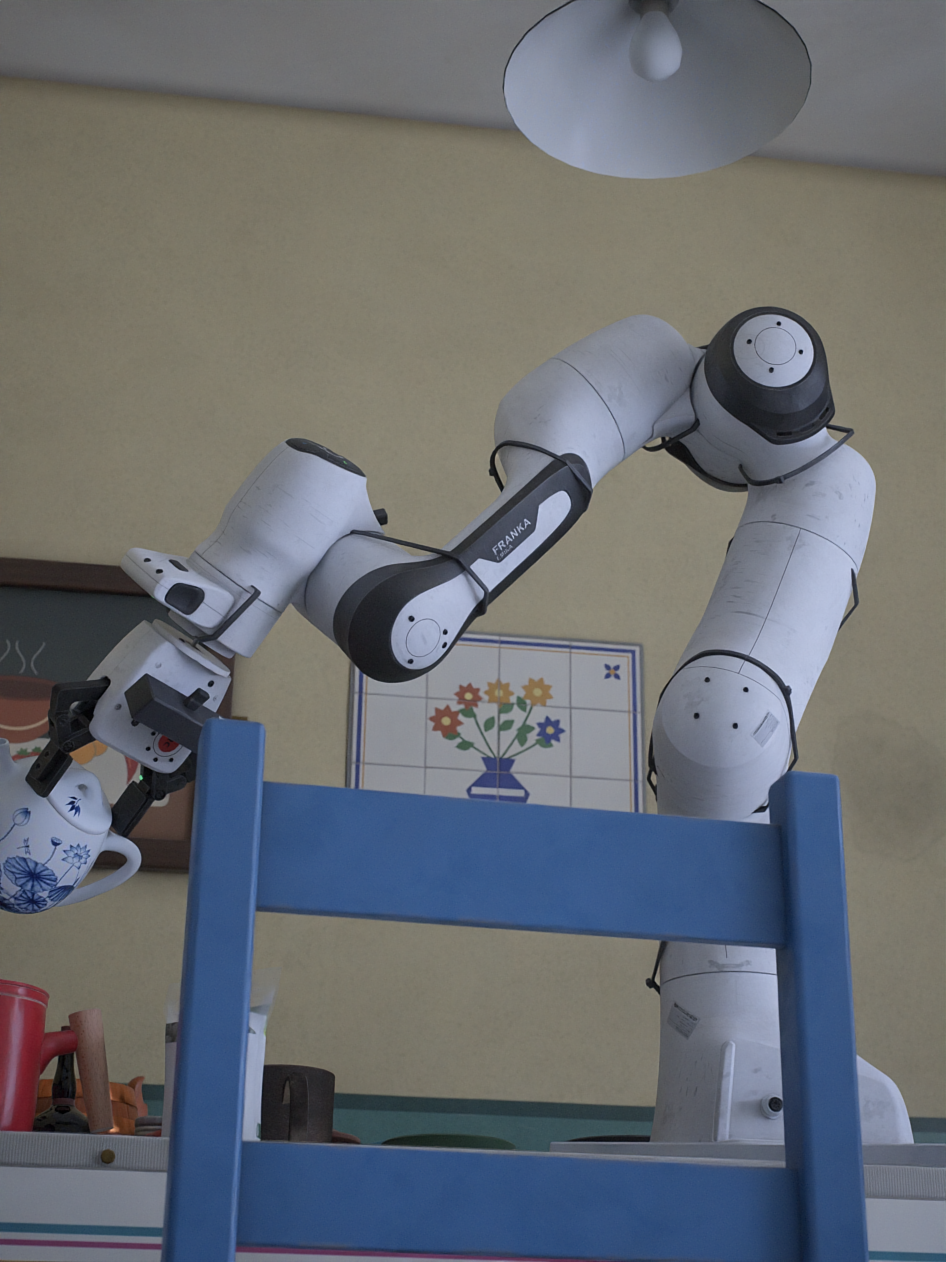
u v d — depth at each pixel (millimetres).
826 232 3473
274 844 1067
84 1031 1453
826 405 1692
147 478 3093
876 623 3186
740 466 1753
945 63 3279
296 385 3197
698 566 3178
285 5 3174
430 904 1073
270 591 1605
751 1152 1395
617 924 1092
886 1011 2935
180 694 1579
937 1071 2911
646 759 3035
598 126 2340
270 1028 2790
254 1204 993
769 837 1132
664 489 3224
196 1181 980
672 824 1122
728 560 1699
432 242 3342
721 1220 1041
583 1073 2832
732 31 2243
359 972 2840
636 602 3136
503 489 1659
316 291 3271
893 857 3032
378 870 1074
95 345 3171
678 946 1559
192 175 3323
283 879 1060
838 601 1674
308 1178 1004
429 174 3395
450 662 3042
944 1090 2901
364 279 3294
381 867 1075
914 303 3442
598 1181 1035
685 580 3165
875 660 3160
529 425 1688
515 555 1642
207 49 3275
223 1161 986
